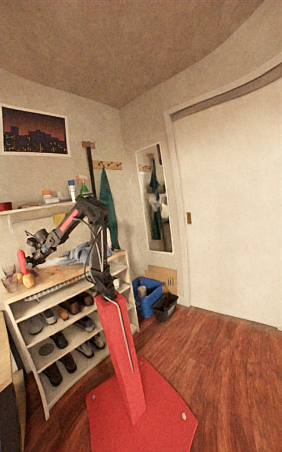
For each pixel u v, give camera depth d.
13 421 0.505
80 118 1.428
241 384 0.780
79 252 1.043
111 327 0.598
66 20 0.743
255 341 1.009
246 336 1.072
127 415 0.716
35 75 1.013
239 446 0.626
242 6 0.822
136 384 0.682
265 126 0.923
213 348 1.049
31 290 0.759
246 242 1.180
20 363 0.925
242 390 0.757
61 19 0.738
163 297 1.658
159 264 1.832
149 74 1.227
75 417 0.743
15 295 0.701
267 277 1.089
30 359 0.706
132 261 1.939
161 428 0.664
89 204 0.553
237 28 0.899
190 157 1.378
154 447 0.626
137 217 1.933
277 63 0.806
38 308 0.796
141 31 0.830
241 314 1.269
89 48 0.889
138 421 0.692
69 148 1.356
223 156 1.184
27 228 1.106
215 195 1.296
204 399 0.742
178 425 0.666
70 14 0.726
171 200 1.579
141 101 1.568
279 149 0.899
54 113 1.231
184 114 1.305
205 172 1.315
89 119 1.504
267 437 0.645
